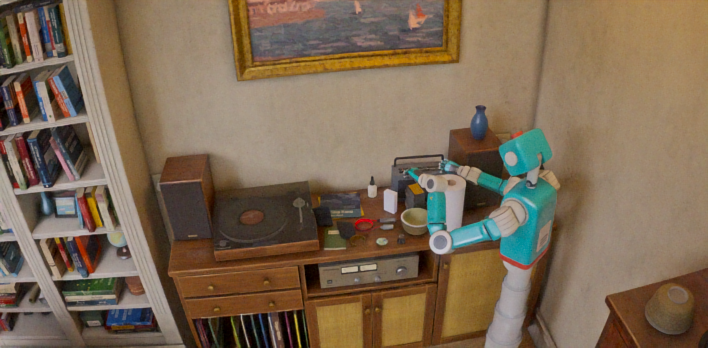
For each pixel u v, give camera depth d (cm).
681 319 104.9
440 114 251.2
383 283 241.6
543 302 267.3
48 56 175.4
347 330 251.6
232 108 233.8
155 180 245.8
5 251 222.4
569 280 236.7
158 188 244.9
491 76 244.2
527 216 178.0
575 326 231.7
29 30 164.7
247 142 244.0
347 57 226.1
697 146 141.0
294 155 251.4
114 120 195.5
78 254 220.8
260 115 237.8
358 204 252.9
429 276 244.3
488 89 247.7
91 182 204.6
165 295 243.1
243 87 229.4
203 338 245.8
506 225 173.2
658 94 158.2
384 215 246.6
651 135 165.3
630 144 179.1
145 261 229.4
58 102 184.9
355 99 240.7
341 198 257.2
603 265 205.0
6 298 232.7
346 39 223.2
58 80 179.9
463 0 222.3
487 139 239.8
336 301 238.4
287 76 229.9
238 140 242.7
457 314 257.6
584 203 218.3
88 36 172.1
